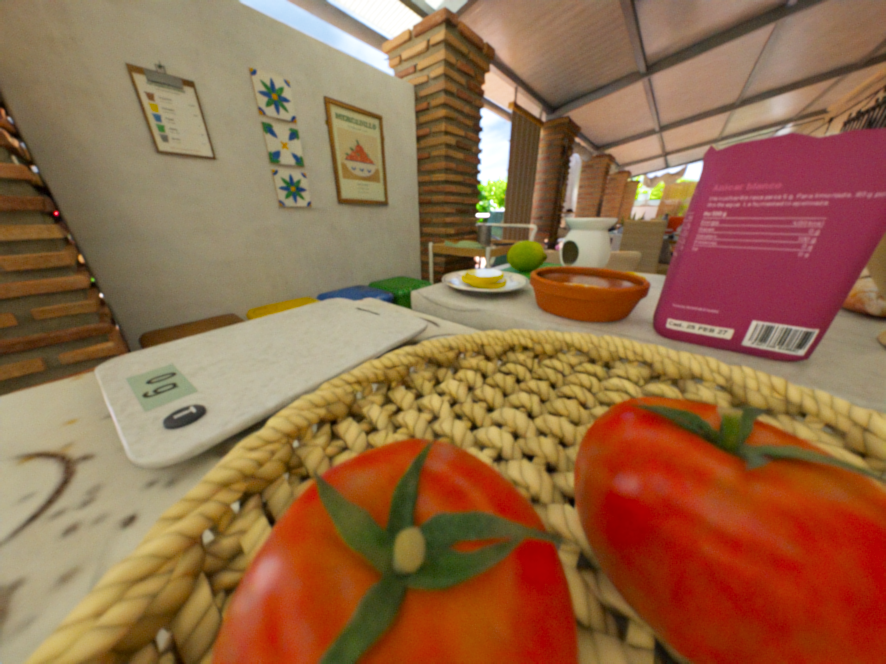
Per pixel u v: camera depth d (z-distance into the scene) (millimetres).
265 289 1273
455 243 1857
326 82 1263
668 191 8557
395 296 1487
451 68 1543
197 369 195
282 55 1114
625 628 79
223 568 88
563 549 93
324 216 1404
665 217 4088
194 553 79
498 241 2000
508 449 128
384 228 1713
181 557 77
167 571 73
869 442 118
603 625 76
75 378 216
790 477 56
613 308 256
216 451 149
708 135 5231
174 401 161
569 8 1748
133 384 177
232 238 1131
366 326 269
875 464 119
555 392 176
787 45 2559
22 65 707
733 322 204
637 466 65
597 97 2840
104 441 155
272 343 234
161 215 960
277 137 1159
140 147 888
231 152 1064
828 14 2202
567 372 194
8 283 642
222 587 85
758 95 3625
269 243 1240
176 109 922
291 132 1194
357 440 135
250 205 1152
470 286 383
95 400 190
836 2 2076
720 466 58
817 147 161
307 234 1360
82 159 810
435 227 1877
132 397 165
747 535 50
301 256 1363
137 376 186
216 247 1098
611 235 3390
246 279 1205
